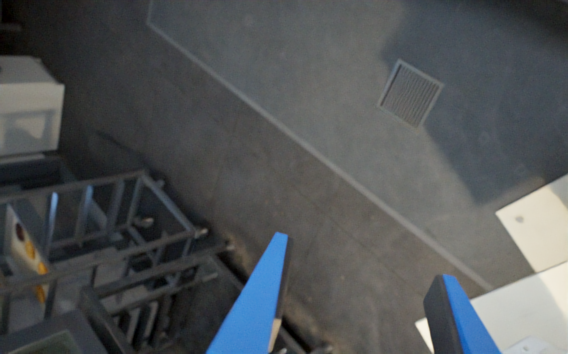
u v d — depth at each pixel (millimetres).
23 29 3572
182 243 2629
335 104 1789
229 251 2362
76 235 2470
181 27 2328
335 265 1918
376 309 1816
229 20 2097
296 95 1909
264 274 117
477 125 1450
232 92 2161
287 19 1878
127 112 2794
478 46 1411
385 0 1586
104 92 2936
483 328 118
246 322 101
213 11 2156
